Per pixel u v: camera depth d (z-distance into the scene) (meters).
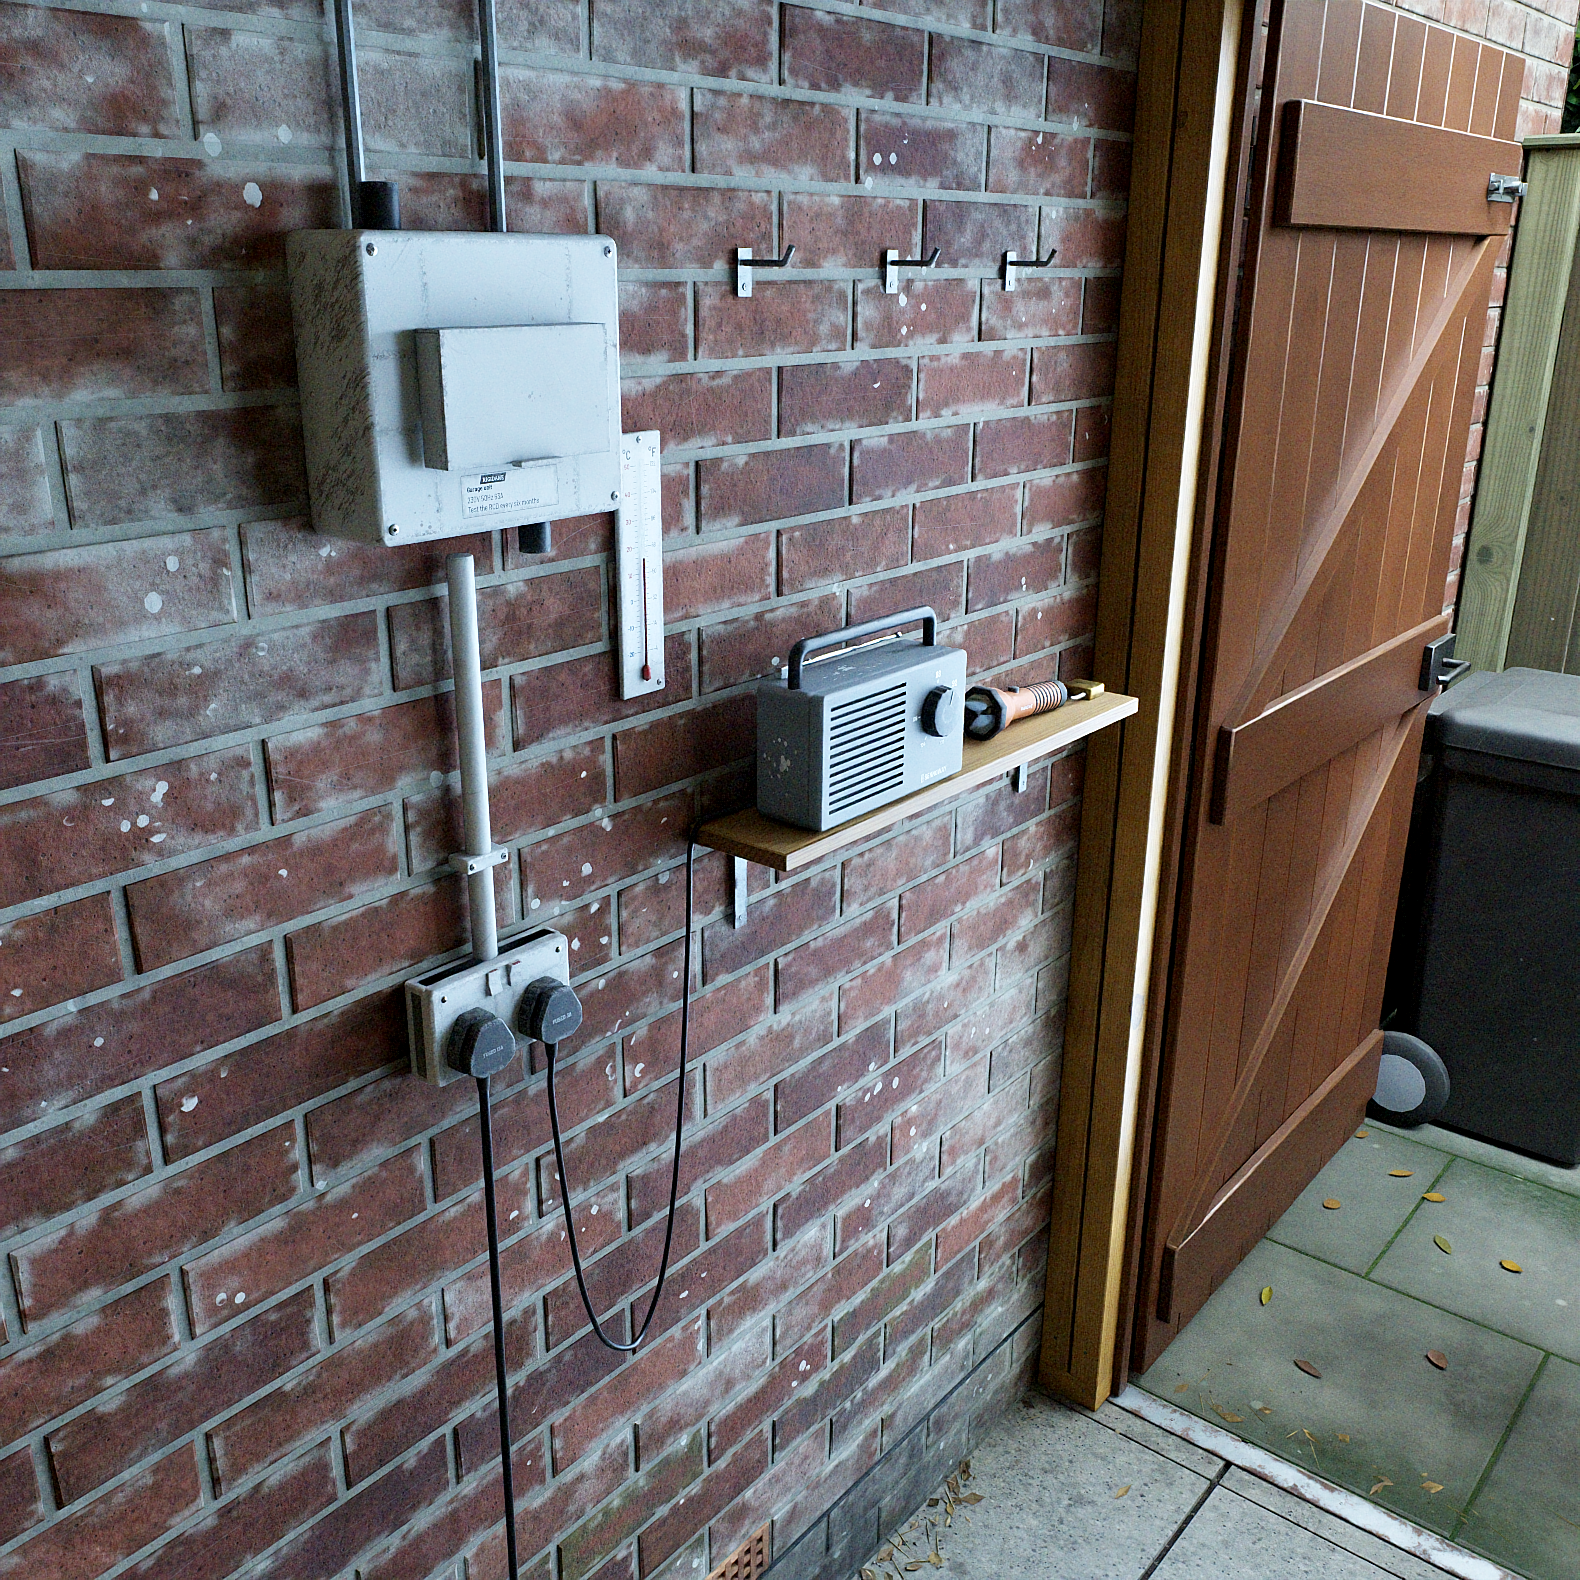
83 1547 1.099
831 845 1.427
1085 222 1.763
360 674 1.121
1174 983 2.183
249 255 0.983
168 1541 1.160
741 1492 1.784
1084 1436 2.298
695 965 1.501
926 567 1.670
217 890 1.066
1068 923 2.134
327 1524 1.280
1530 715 2.807
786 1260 1.753
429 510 1.041
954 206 1.561
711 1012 1.540
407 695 1.161
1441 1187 2.923
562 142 1.157
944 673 1.516
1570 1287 2.642
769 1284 1.735
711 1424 1.704
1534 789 2.793
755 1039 1.610
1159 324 1.839
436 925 1.229
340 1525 1.292
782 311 1.392
